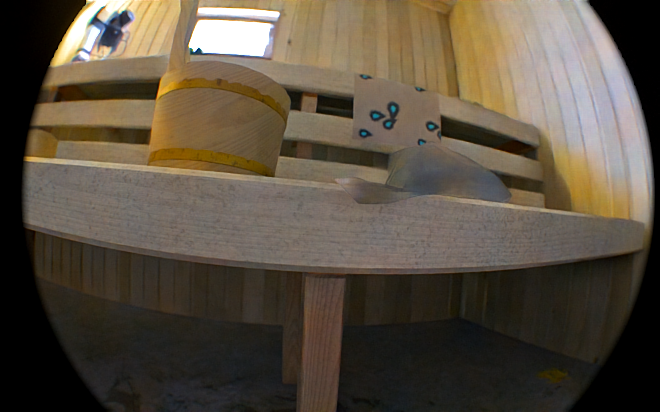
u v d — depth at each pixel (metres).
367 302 1.299
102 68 0.612
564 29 0.761
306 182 0.269
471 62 1.467
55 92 0.579
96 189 0.212
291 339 0.684
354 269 0.266
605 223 0.394
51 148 0.305
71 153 0.565
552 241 0.338
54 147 0.314
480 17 1.334
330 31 1.458
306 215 0.260
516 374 0.645
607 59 0.585
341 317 0.284
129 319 0.857
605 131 0.645
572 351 0.658
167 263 1.108
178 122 0.318
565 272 0.790
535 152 1.006
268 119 0.386
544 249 0.331
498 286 1.158
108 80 0.622
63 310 0.674
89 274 0.985
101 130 1.087
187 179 0.239
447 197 0.305
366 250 0.269
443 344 0.998
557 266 0.840
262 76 0.365
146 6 1.212
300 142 0.762
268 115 0.385
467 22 1.482
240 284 1.177
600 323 0.579
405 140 0.788
